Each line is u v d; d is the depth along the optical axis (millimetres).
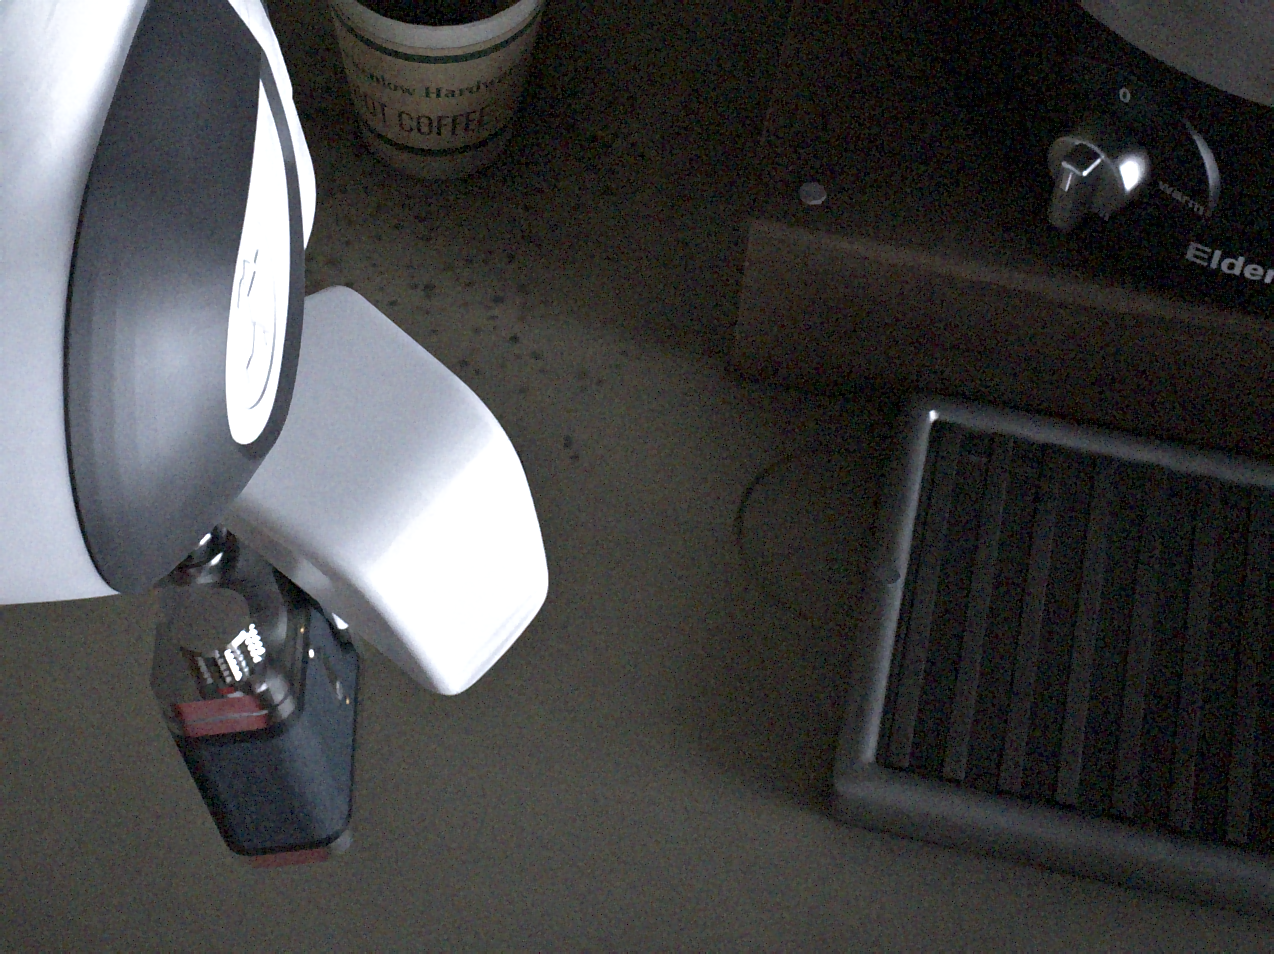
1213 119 800
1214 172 812
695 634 878
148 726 853
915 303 887
